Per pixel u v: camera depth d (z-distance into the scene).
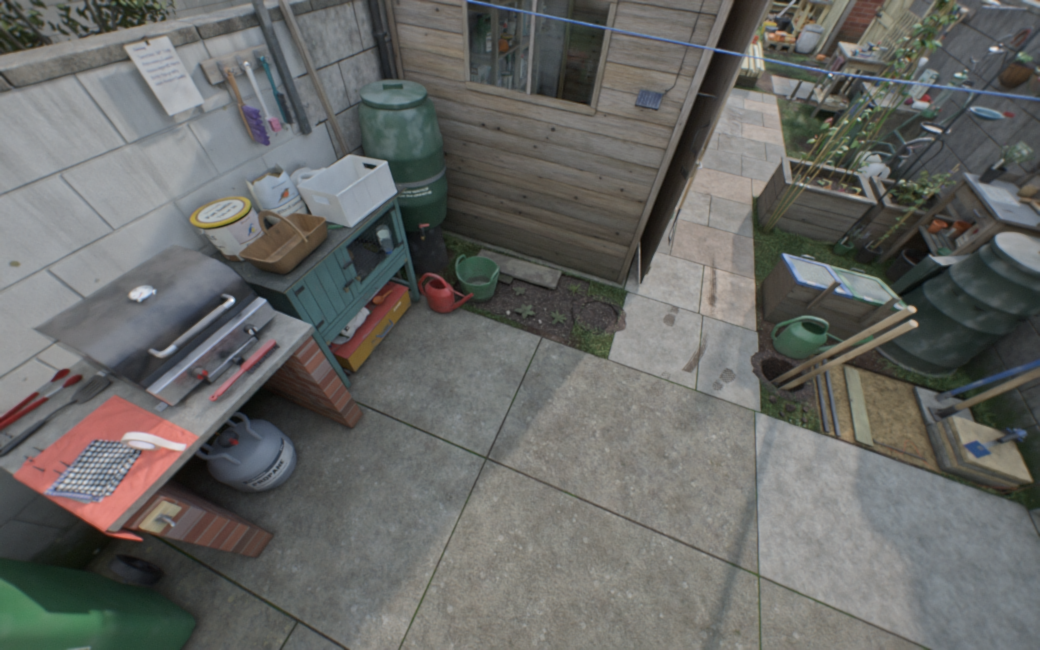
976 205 2.541
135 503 1.035
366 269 2.250
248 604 1.553
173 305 1.153
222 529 1.405
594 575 1.690
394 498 1.848
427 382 2.278
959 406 2.215
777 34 7.756
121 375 1.069
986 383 2.199
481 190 2.780
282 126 1.785
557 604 1.614
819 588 1.709
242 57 1.509
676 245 3.310
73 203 1.207
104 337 1.047
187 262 1.250
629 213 2.460
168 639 1.357
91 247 1.283
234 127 1.587
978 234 2.445
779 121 5.330
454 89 2.299
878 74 4.889
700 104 2.253
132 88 1.248
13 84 1.019
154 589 1.567
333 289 1.816
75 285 1.276
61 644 0.995
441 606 1.586
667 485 1.966
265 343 1.387
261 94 1.646
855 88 5.549
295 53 1.728
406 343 2.456
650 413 2.231
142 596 1.394
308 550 1.688
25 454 1.090
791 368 2.548
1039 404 2.100
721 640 1.568
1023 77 2.854
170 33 1.288
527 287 2.895
